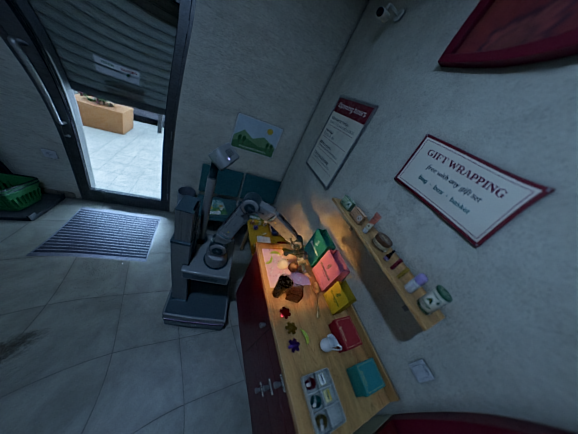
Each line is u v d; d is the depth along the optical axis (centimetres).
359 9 134.3
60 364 86.3
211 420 93.7
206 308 130.3
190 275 99.7
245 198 83.9
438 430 53.3
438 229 73.2
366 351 90.5
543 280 43.7
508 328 47.5
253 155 204.5
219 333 139.7
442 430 52.5
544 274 43.7
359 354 88.0
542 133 47.5
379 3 119.5
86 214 157.5
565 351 40.5
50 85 110.1
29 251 115.8
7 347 85.7
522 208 48.3
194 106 153.1
